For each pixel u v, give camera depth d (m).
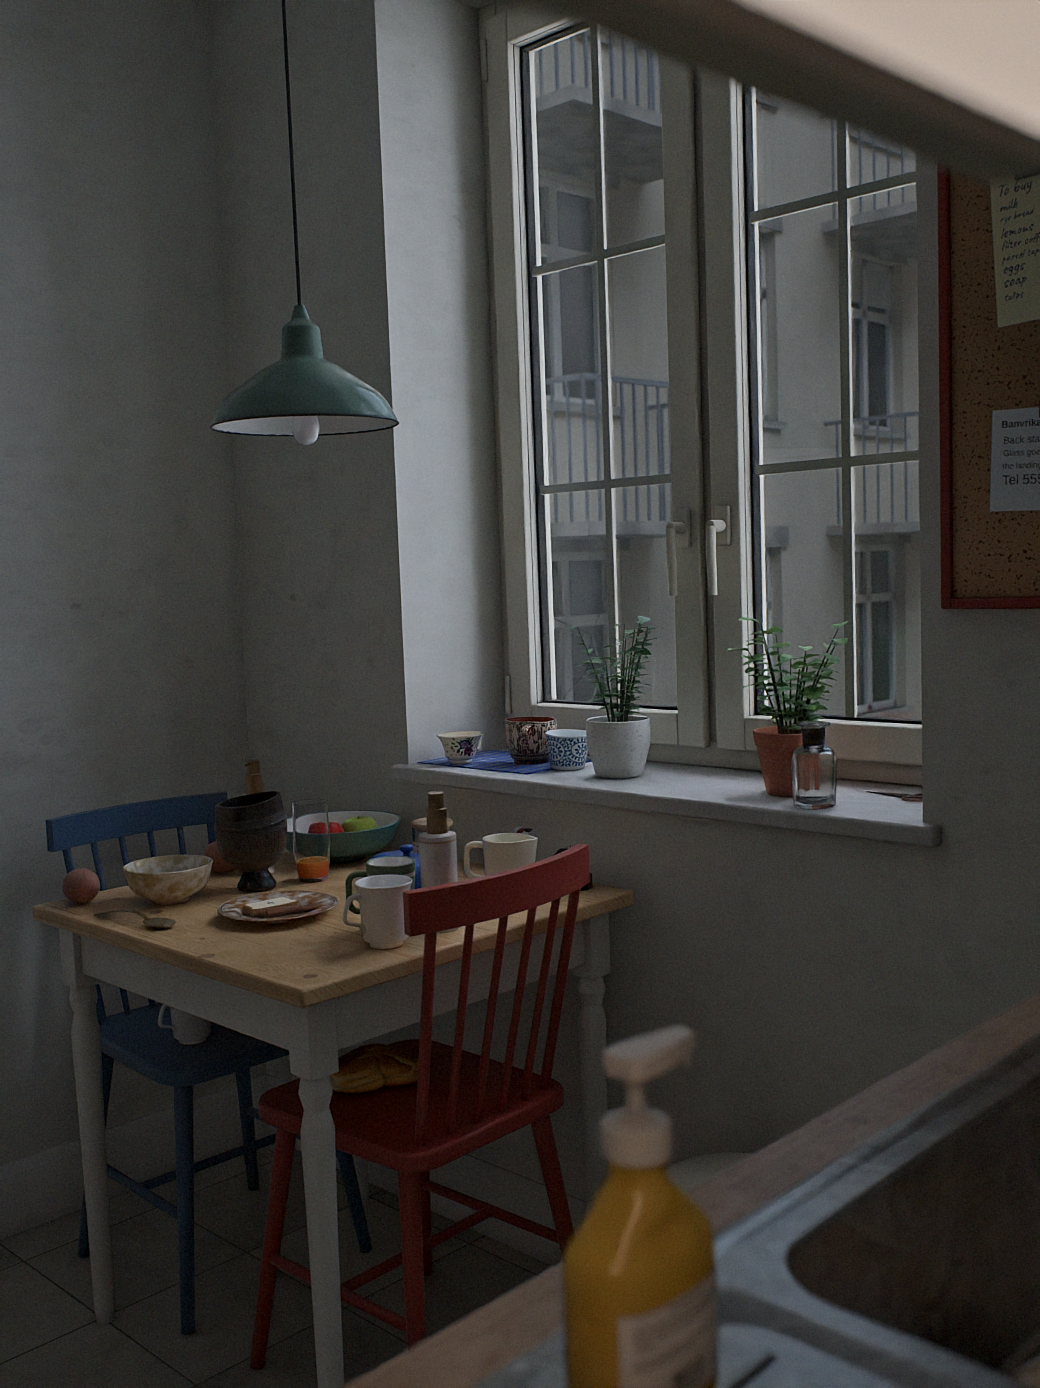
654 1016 2.294
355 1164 2.751
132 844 2.871
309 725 2.901
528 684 2.778
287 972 1.856
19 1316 2.395
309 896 2.229
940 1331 0.856
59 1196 2.764
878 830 1.934
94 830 2.623
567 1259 0.591
